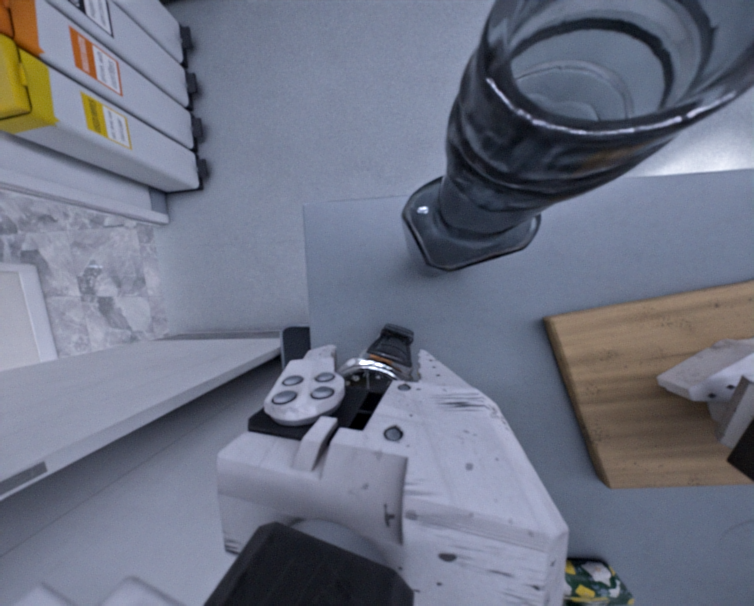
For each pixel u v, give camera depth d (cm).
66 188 85.8
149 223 117.1
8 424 38.8
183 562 30.0
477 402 5.5
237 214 114.3
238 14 100.0
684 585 15.3
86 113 73.7
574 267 13.7
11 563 30.0
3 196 140.3
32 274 142.5
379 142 97.6
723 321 11.9
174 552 31.1
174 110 100.6
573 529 16.1
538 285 14.2
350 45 94.0
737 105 76.2
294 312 116.8
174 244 123.5
